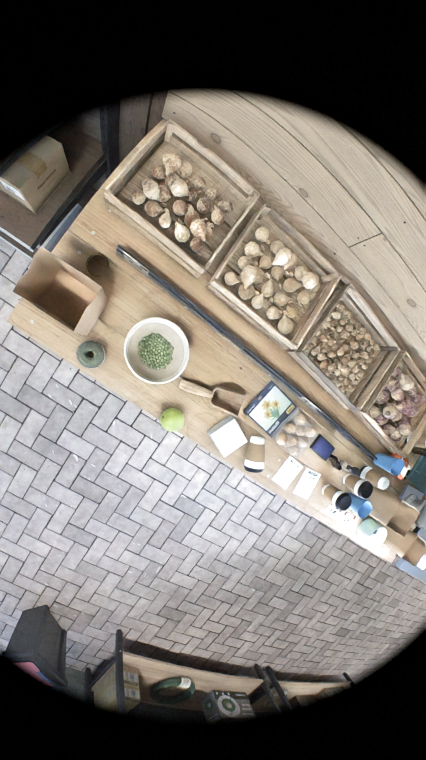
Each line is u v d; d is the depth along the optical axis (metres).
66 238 0.664
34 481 1.561
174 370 0.756
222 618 2.103
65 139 0.817
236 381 0.848
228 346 0.821
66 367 1.491
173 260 0.738
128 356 0.709
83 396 1.542
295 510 2.051
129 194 0.670
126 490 1.707
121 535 1.755
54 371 1.481
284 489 0.966
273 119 0.484
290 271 0.813
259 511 1.974
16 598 1.664
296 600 2.264
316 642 2.487
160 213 0.698
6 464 1.505
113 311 0.728
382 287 0.756
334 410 0.956
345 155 0.469
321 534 2.169
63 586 1.729
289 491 0.975
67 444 1.570
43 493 1.588
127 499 1.719
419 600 2.884
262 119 0.496
